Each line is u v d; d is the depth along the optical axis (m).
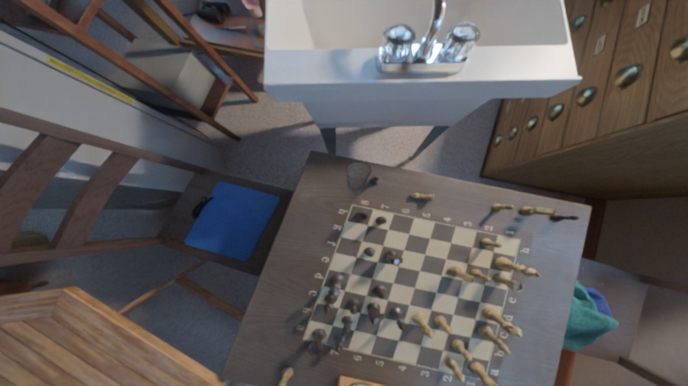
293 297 0.443
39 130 0.379
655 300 0.822
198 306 1.117
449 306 0.440
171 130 0.869
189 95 0.918
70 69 0.570
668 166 0.638
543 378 0.421
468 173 1.213
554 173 0.880
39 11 0.455
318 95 0.384
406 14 0.634
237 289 1.129
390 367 0.424
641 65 0.542
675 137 0.501
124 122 0.678
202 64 0.925
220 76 1.017
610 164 0.701
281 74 0.365
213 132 1.249
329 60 0.368
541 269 0.450
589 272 0.702
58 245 0.475
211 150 1.111
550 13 0.402
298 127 1.252
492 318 0.414
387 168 0.480
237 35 1.080
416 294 0.443
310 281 0.447
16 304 0.442
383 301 0.441
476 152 1.230
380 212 0.467
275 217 0.729
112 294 1.126
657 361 0.766
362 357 0.427
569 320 0.628
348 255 0.454
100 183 0.504
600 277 0.700
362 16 0.637
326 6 0.609
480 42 0.590
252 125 1.255
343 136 1.244
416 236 0.459
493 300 0.441
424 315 0.433
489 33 0.556
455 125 1.253
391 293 0.443
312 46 0.691
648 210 0.932
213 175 0.749
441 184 0.475
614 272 0.702
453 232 0.460
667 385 0.569
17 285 1.032
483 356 0.427
